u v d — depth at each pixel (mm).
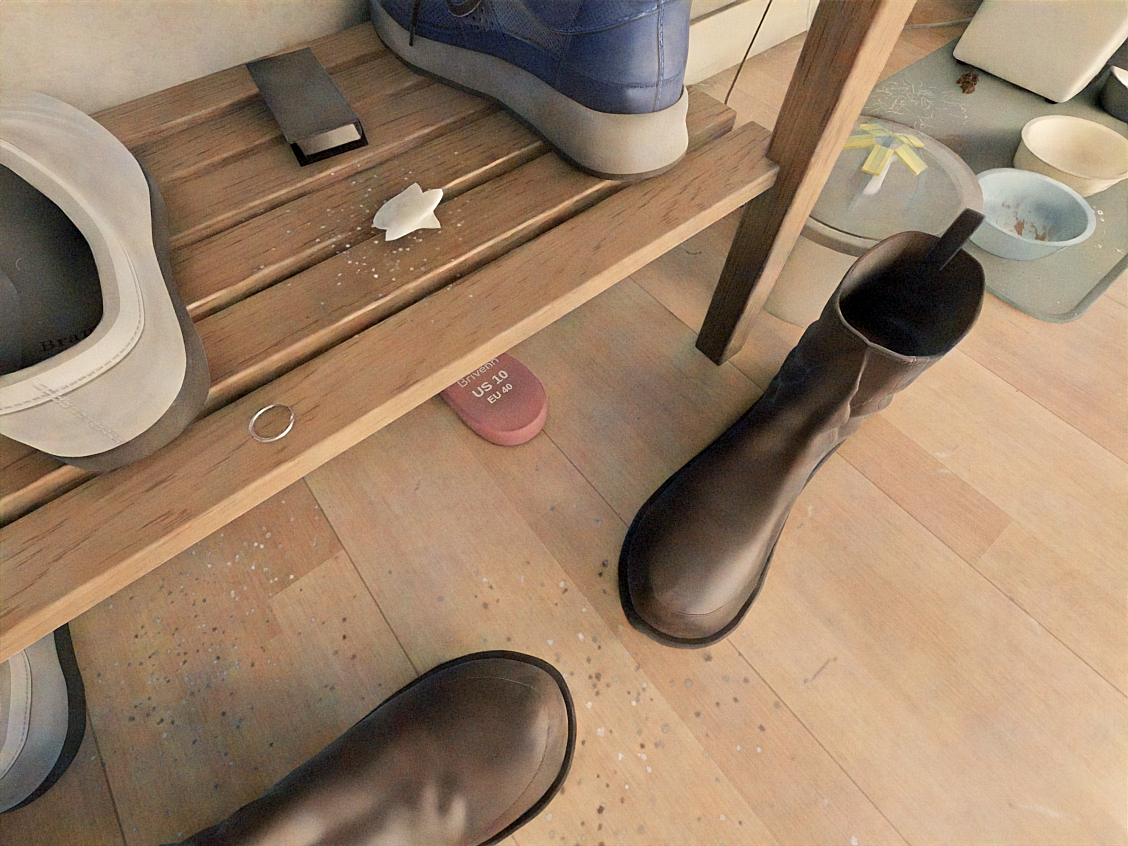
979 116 694
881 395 303
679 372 486
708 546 347
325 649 365
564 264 273
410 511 417
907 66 756
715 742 337
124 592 385
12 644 186
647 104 272
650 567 347
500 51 319
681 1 242
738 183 307
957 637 369
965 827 315
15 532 199
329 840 244
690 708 347
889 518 414
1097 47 641
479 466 437
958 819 317
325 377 236
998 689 352
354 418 225
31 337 227
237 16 379
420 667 359
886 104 709
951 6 864
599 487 427
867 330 390
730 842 311
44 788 317
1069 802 321
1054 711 346
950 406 467
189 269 271
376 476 432
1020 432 453
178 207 296
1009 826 315
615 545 403
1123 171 585
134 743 337
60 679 336
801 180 310
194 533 207
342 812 252
